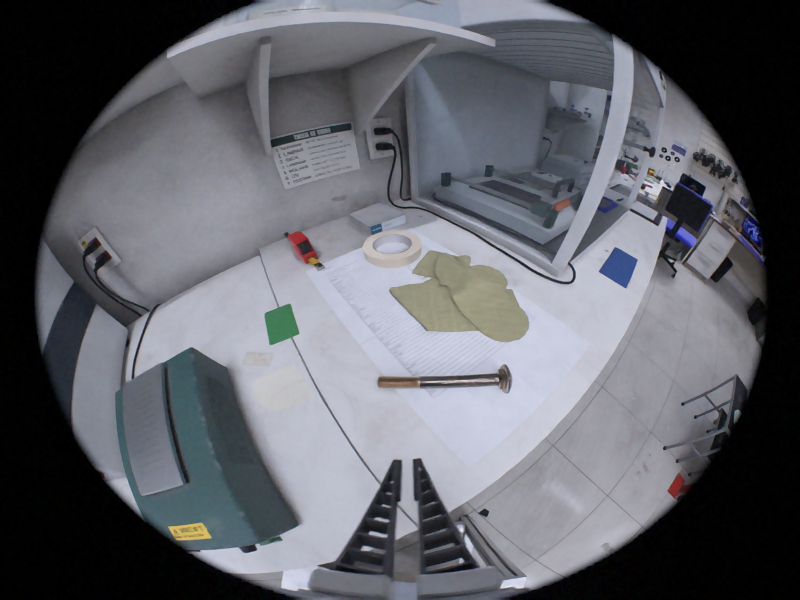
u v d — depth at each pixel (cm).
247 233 50.3
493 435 22.4
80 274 23.9
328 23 10.1
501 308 35.1
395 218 54.2
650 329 107.3
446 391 27.1
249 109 30.7
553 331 31.8
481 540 33.9
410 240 47.1
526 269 42.4
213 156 33.6
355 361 31.0
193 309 40.1
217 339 34.3
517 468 70.2
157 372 18.8
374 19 11.0
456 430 23.4
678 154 116.9
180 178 32.0
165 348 32.8
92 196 18.8
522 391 25.9
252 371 30.0
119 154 18.7
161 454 11.9
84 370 16.0
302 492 18.2
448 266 40.4
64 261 18.5
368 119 39.9
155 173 27.5
